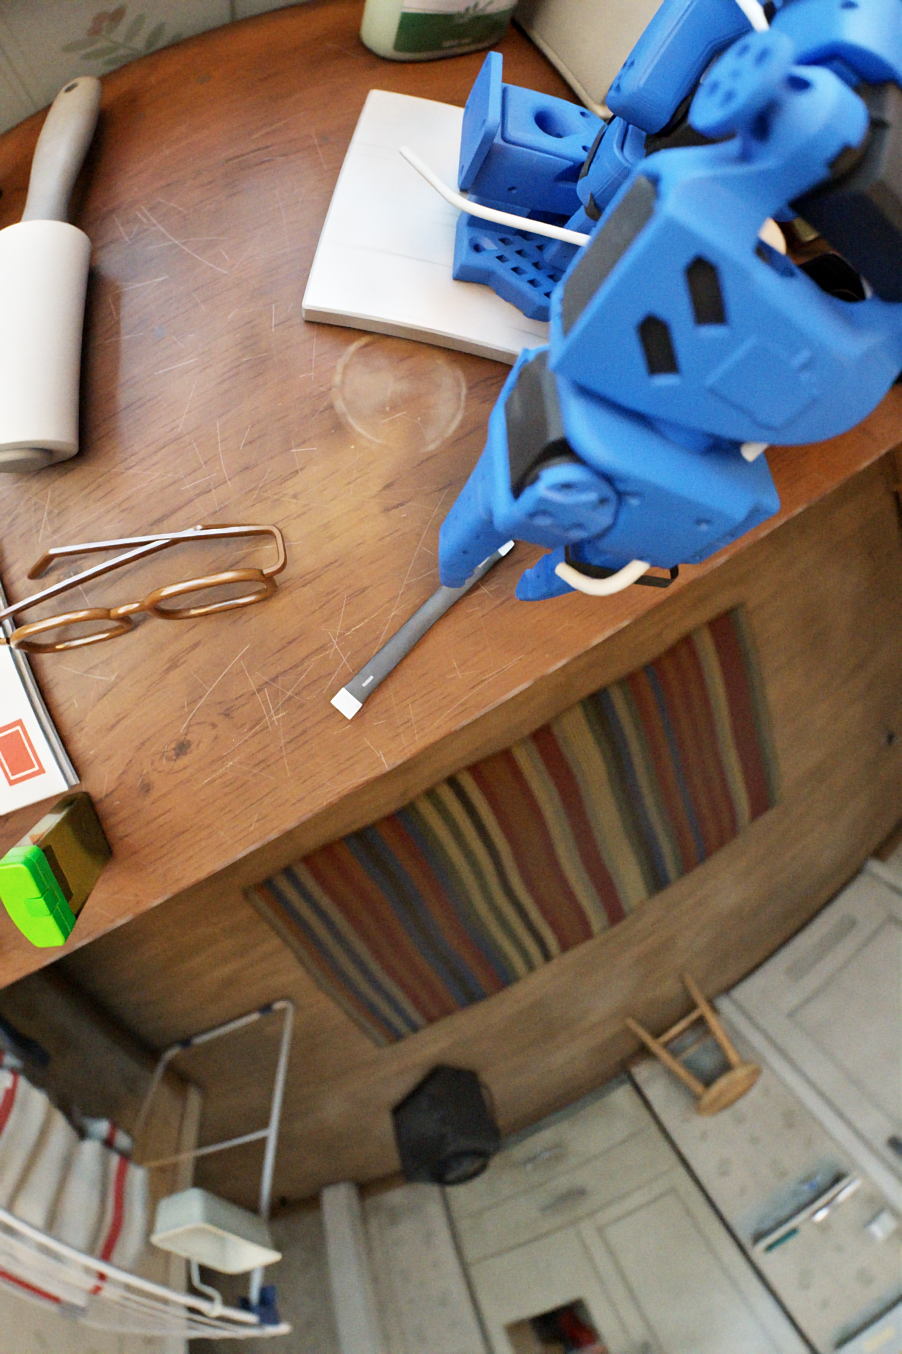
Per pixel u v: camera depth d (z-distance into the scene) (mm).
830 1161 900
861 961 1443
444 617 246
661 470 95
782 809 1514
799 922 1717
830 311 64
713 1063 1466
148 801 234
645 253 60
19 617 201
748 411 82
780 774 1461
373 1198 1506
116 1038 1129
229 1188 1450
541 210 159
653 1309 757
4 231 116
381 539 232
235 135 165
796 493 275
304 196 183
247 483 213
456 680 254
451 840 1245
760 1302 610
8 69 84
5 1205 284
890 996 1248
